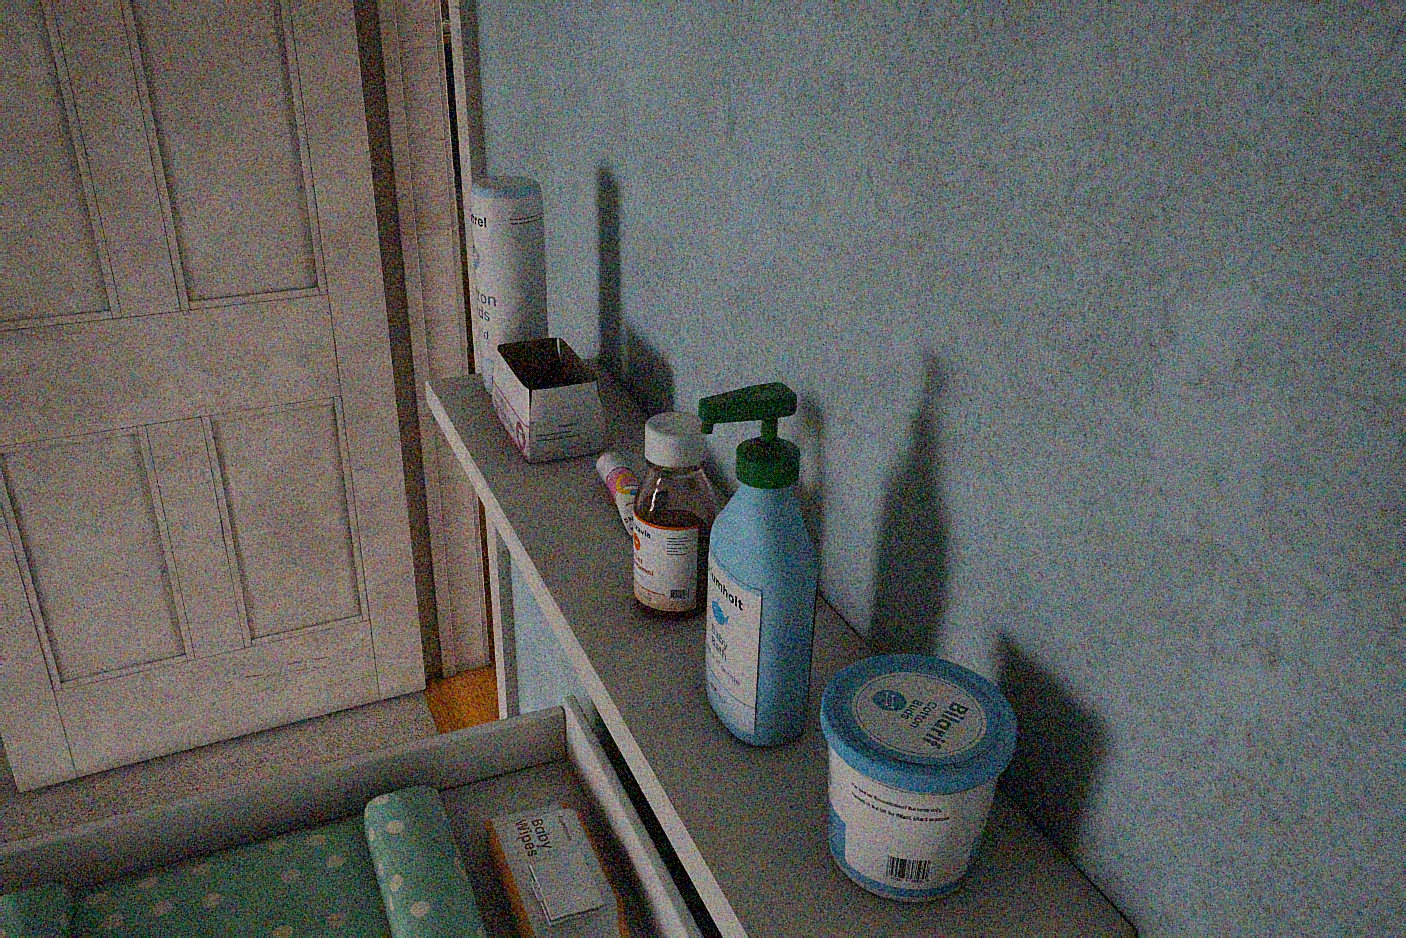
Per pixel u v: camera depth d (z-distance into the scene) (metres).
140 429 2.305
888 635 0.712
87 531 2.350
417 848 1.175
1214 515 0.459
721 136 0.813
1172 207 0.453
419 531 2.711
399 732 2.721
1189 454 0.465
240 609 2.556
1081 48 0.484
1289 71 0.397
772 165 0.750
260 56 2.124
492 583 1.752
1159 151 0.454
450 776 1.319
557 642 1.519
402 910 1.111
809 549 0.606
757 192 0.776
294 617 2.625
